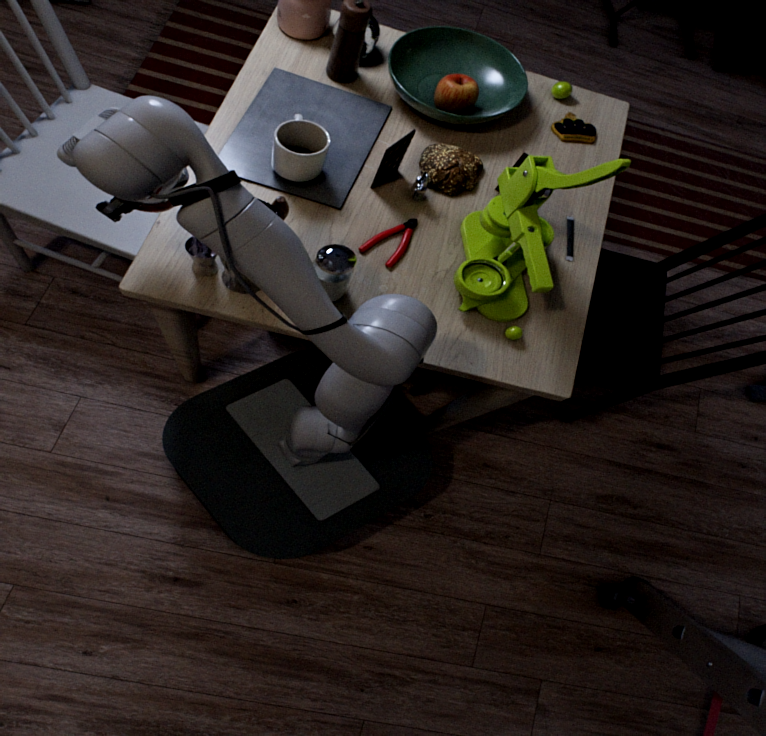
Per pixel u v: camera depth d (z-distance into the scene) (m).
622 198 2.151
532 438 1.770
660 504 1.779
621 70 2.384
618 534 1.721
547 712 1.520
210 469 1.275
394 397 1.727
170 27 2.009
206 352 1.663
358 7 0.992
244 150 1.041
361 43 1.061
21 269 1.639
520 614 1.590
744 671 1.173
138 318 1.657
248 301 0.954
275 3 2.144
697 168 2.276
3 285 1.614
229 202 0.541
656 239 2.117
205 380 1.636
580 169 1.188
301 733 1.398
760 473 1.883
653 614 1.484
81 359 1.589
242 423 1.311
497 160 1.154
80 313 1.630
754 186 2.305
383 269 1.023
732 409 1.944
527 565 1.638
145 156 0.504
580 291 1.088
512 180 0.935
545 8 2.418
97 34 1.948
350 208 1.051
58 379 1.560
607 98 1.271
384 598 1.536
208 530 1.508
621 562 1.694
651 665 1.612
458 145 1.147
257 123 1.066
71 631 1.377
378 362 0.632
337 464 1.322
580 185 0.802
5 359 1.551
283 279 0.582
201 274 0.948
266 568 1.505
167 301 0.931
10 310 1.596
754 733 1.605
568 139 1.198
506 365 1.007
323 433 1.009
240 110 1.075
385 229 1.051
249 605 1.468
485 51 1.182
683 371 1.287
